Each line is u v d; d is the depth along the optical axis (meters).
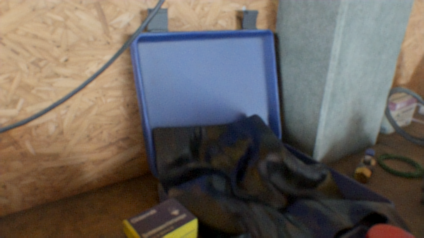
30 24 0.426
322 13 0.569
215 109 0.609
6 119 0.450
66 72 0.474
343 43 0.565
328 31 0.565
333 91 0.601
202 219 0.393
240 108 0.644
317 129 0.631
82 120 0.515
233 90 0.630
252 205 0.435
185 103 0.570
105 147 0.556
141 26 0.371
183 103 0.568
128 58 0.523
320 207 0.456
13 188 0.489
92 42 0.481
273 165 0.538
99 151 0.552
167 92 0.548
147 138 0.503
